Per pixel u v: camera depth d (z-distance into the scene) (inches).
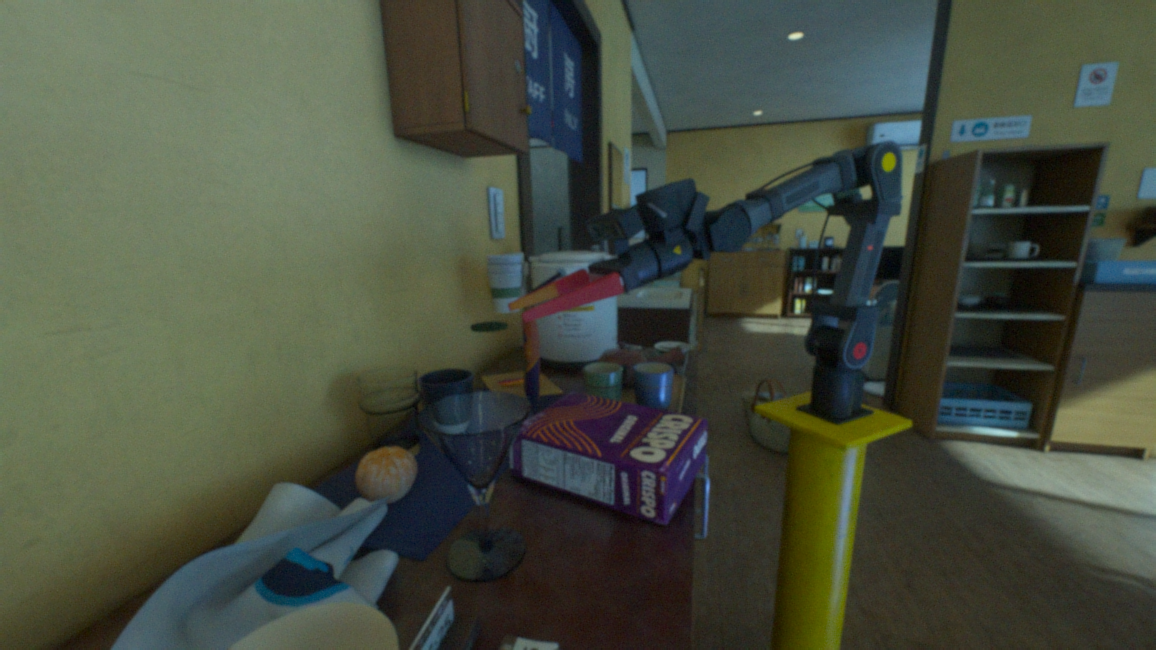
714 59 140.50
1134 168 92.34
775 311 230.65
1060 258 88.27
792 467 31.46
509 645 13.20
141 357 16.18
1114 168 93.13
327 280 24.17
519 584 15.86
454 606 14.98
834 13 112.07
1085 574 59.76
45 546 13.94
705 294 252.99
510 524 19.16
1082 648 49.39
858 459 29.26
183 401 17.56
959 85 96.45
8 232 12.96
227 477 19.34
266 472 21.11
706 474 35.74
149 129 16.16
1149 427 85.67
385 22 27.34
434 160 33.41
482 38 28.24
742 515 73.68
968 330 105.55
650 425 22.76
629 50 115.81
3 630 13.15
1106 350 84.68
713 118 214.52
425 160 32.32
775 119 219.16
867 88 173.32
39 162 13.51
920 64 148.80
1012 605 55.16
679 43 127.94
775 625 34.89
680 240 23.29
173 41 16.79
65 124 14.03
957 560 62.76
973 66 95.16
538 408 31.62
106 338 15.20
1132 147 91.70
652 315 95.07
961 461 89.00
